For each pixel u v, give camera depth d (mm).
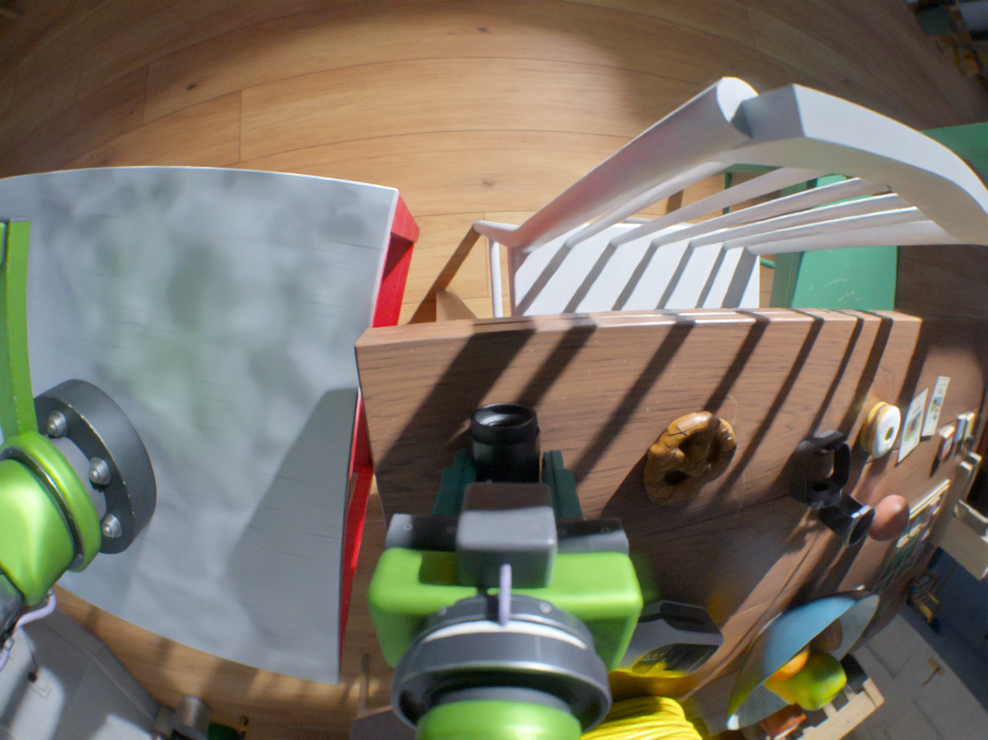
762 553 343
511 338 239
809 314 280
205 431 293
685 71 820
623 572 133
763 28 767
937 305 1210
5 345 159
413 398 243
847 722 492
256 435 300
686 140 135
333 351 289
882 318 279
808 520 342
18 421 178
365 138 811
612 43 784
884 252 568
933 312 1217
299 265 266
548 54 786
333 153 812
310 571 348
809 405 290
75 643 1070
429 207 883
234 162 776
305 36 694
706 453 268
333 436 309
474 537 124
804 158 128
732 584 350
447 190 876
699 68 818
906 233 250
